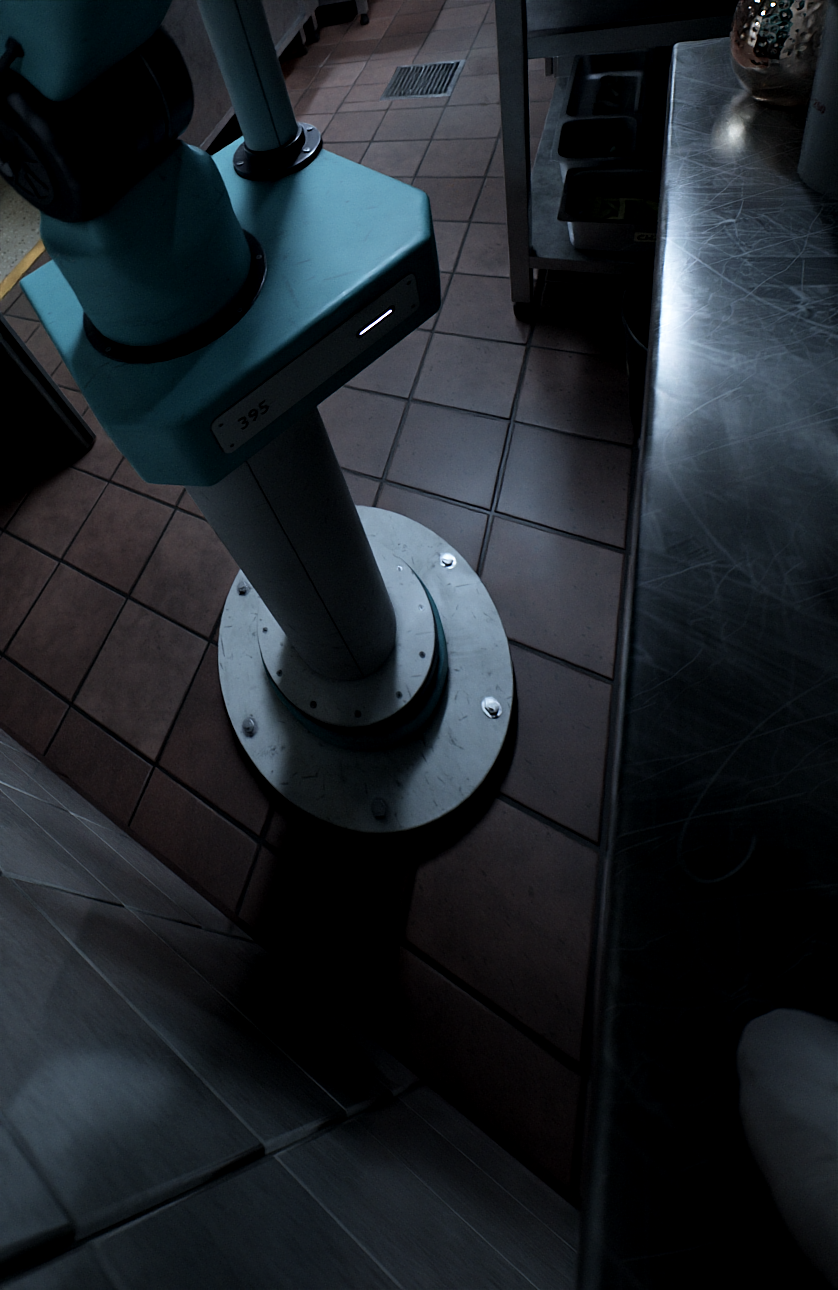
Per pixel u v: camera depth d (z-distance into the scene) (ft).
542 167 4.898
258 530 2.097
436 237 5.687
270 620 3.350
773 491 0.962
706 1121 0.607
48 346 6.568
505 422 4.170
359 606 2.621
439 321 4.979
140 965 1.396
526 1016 2.404
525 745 2.968
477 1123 2.113
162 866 2.779
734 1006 0.648
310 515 2.127
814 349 1.092
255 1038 1.442
